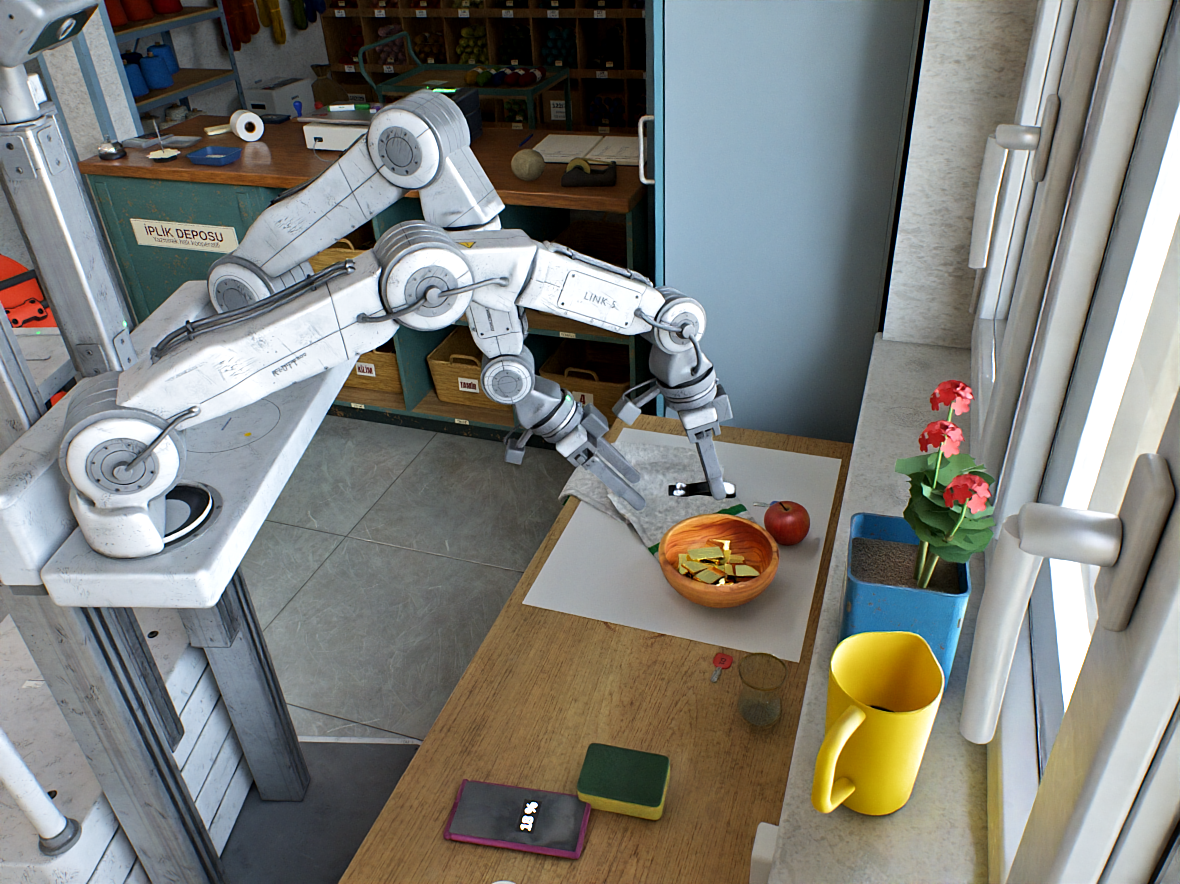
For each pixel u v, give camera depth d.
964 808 0.750
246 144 3.102
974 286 1.307
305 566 2.641
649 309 1.014
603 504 1.487
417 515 2.818
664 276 1.683
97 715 1.152
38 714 1.416
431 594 2.517
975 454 1.031
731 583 1.296
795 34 1.385
